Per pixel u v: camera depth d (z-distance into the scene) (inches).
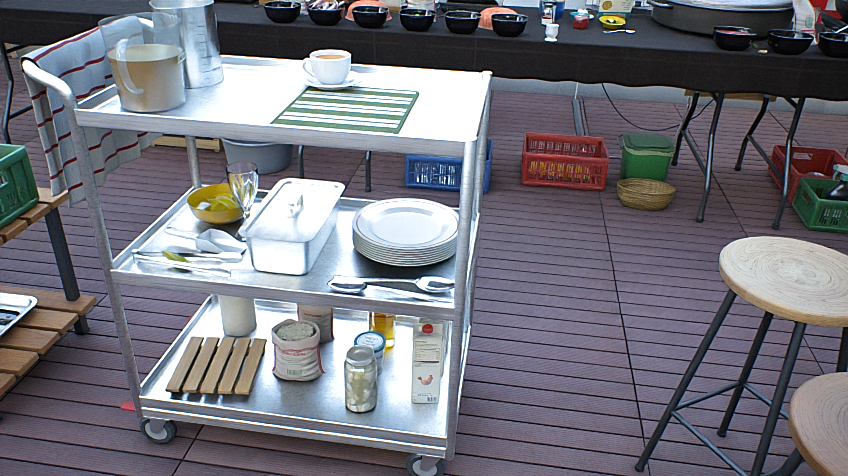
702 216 119.36
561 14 124.16
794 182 126.06
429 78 65.89
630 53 106.81
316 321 74.84
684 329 91.92
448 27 110.40
